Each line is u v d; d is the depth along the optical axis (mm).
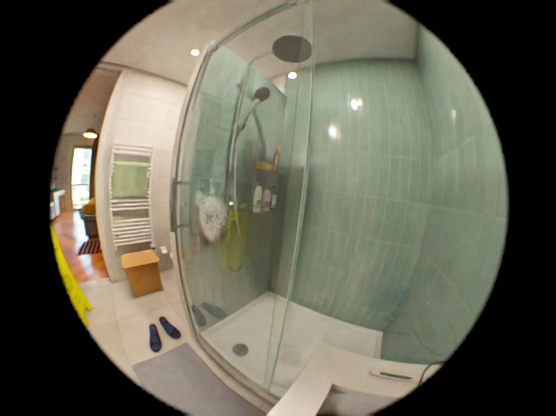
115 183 932
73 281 370
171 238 706
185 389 342
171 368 449
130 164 1041
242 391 446
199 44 752
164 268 1549
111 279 913
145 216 1327
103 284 808
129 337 499
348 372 163
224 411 276
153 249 1360
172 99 1298
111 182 943
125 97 821
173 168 646
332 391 137
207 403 299
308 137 271
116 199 1013
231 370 545
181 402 240
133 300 871
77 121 1155
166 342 640
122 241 1041
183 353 608
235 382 505
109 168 863
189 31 570
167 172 1497
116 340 397
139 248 1268
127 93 820
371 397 96
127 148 984
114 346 340
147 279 1048
